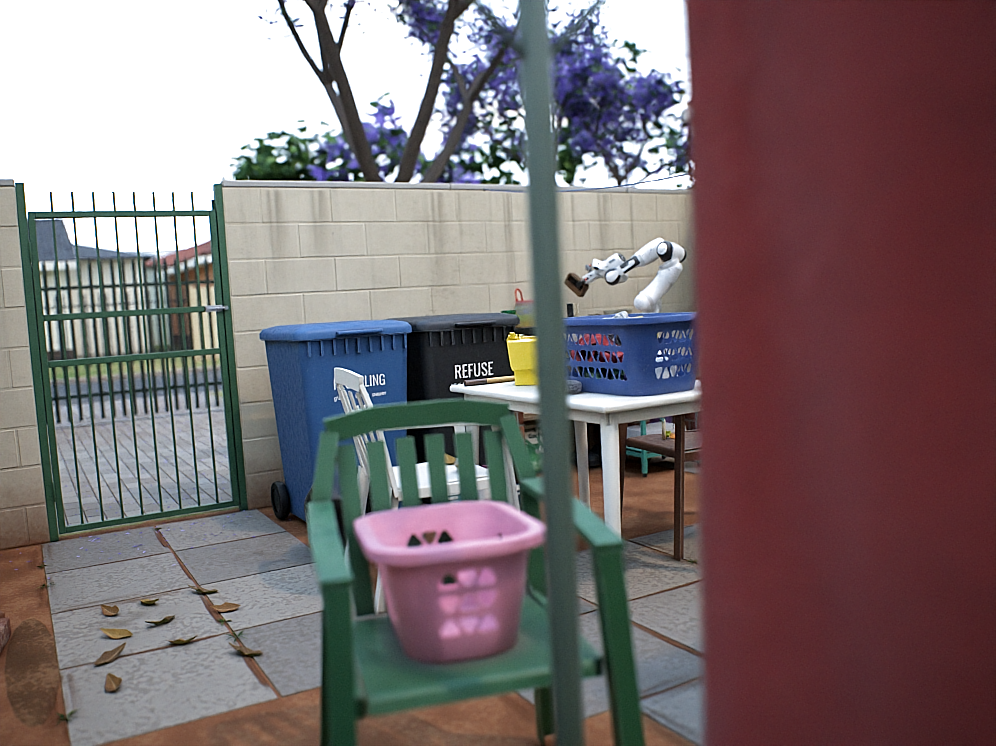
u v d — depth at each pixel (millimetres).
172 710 2314
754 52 904
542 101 1238
